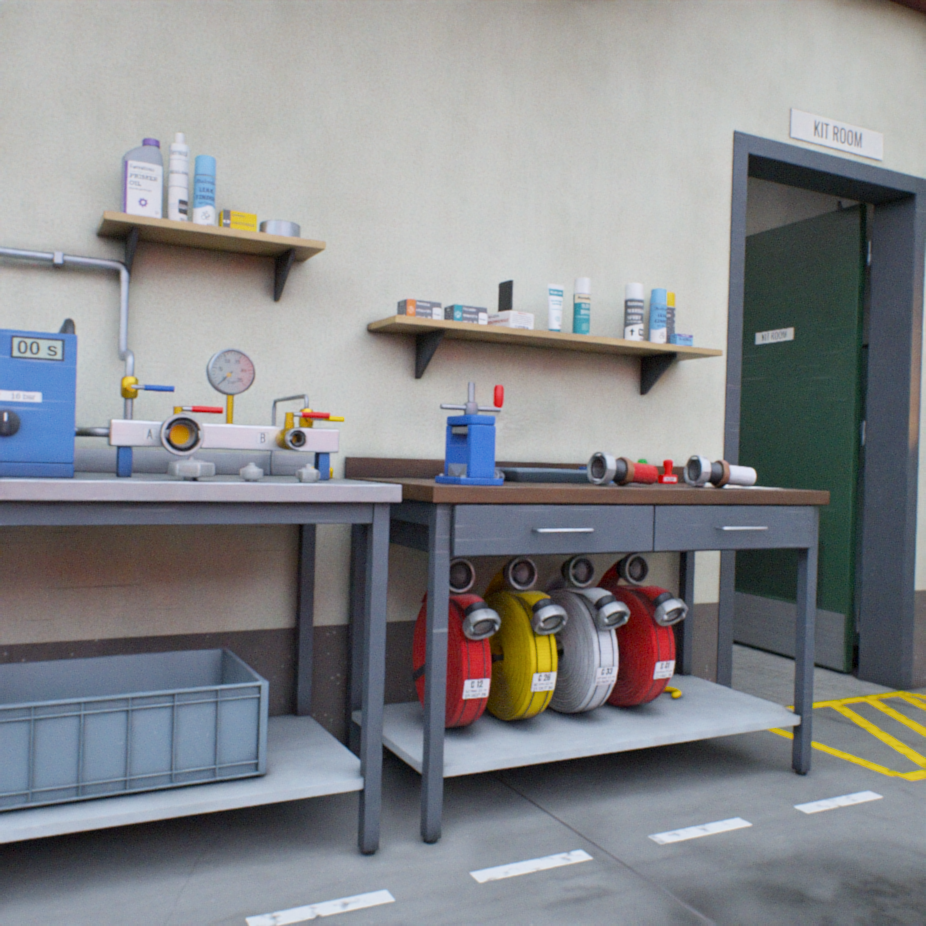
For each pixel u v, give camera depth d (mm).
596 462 2565
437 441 2834
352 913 1836
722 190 3348
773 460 4516
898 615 3848
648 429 3209
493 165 2909
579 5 3049
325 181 2655
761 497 2610
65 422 1889
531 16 2964
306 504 2019
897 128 3776
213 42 2503
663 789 2588
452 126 2840
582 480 2775
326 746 2318
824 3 3572
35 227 2308
